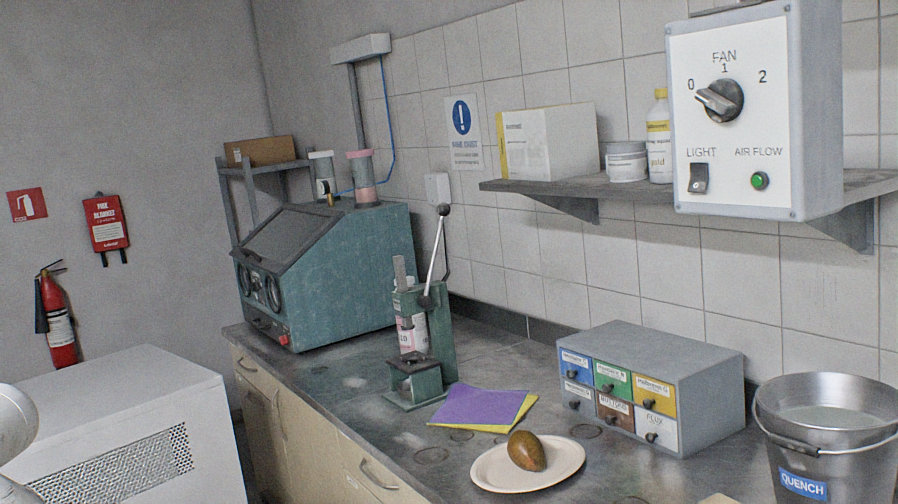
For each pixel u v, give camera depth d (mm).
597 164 1738
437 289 1925
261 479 2951
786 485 1223
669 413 1469
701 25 700
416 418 1824
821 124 654
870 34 1245
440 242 2688
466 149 2399
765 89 657
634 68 1711
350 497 2000
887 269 1306
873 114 1269
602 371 1620
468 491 1453
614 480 1426
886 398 1244
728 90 679
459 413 1807
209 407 2160
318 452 2172
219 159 3840
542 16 1946
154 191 3786
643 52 1678
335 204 2786
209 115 3889
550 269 2153
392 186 2927
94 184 3634
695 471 1421
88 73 3564
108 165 3657
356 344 2473
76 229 3614
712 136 716
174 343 3926
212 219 3958
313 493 2319
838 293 1396
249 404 2684
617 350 1633
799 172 648
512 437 1505
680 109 743
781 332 1522
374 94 2889
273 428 2590
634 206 1806
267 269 2428
